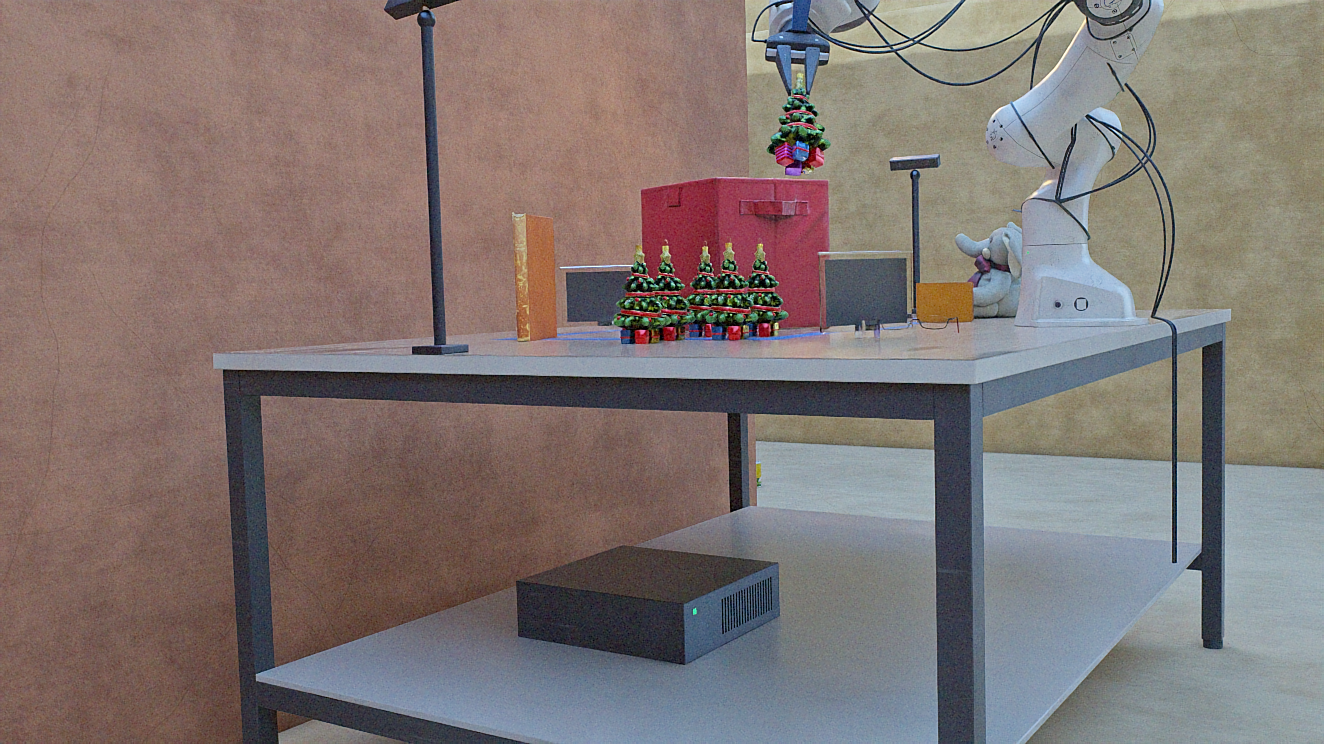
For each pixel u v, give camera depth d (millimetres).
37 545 2029
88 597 2107
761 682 1956
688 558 2386
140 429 2186
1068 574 2598
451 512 2871
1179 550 2790
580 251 3281
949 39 6007
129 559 2171
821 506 4742
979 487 1393
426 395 1812
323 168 2531
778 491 5110
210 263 2304
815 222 2371
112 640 2146
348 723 1959
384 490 2689
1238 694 2515
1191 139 5457
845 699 1865
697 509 3812
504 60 3008
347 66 2582
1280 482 4973
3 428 1979
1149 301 5603
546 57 3146
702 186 2283
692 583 2186
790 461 5950
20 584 2006
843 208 6374
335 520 2572
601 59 3349
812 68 1844
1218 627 2808
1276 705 2445
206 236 2296
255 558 2074
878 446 6370
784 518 3304
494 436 2996
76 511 2086
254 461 2069
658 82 3590
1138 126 5572
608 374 1616
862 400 1433
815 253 2378
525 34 3074
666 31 3623
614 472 3429
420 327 2776
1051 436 5888
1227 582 3414
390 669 2080
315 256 2516
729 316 1962
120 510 2155
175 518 2248
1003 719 1762
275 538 2441
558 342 2076
